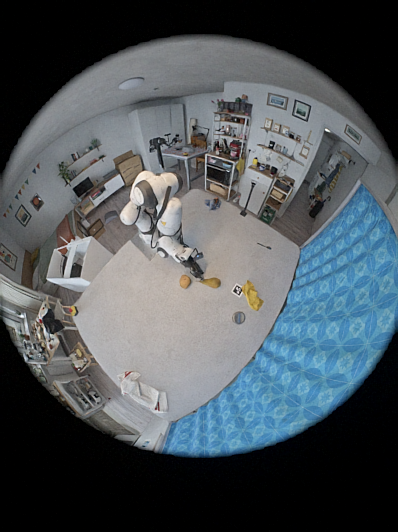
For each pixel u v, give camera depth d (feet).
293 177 4.568
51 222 4.700
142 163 9.249
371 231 0.466
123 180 8.694
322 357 0.449
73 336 2.906
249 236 3.146
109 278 2.523
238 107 3.274
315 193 6.791
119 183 8.208
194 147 7.168
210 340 1.922
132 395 0.929
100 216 7.390
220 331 2.015
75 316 1.819
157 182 1.248
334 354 0.333
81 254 4.047
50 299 2.861
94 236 6.301
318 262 1.784
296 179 4.514
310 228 6.677
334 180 4.369
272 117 2.829
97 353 1.436
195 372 1.536
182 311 2.232
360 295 0.449
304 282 1.976
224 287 2.485
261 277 2.568
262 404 0.441
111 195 8.782
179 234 2.305
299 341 1.032
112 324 1.945
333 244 1.427
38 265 3.174
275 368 0.958
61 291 4.159
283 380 0.648
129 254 2.883
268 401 0.434
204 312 2.224
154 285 2.498
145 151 7.592
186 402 1.049
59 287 4.262
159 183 1.264
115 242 6.115
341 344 0.347
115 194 8.779
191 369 1.574
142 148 7.475
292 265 2.681
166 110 5.642
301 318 1.354
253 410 0.417
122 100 2.553
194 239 3.101
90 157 5.204
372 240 0.438
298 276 2.411
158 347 1.806
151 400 0.968
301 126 2.267
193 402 1.056
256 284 2.491
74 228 4.973
